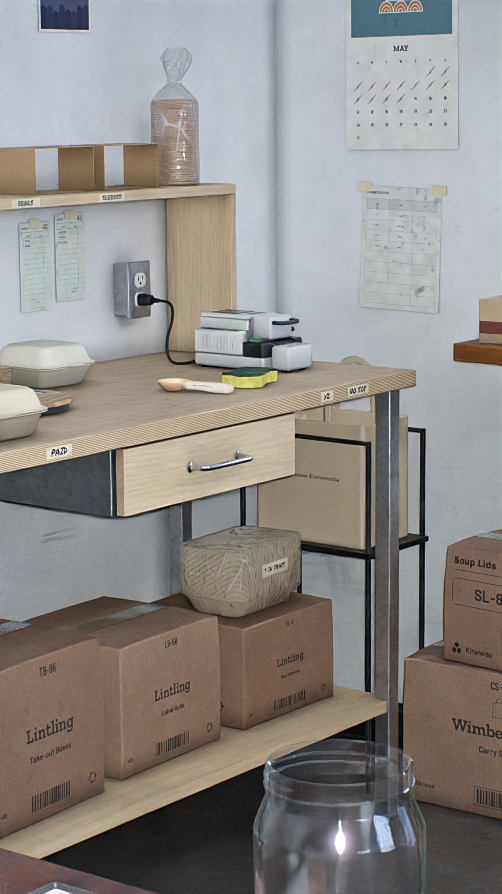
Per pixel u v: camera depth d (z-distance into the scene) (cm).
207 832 415.0
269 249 467.9
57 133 410.1
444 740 426.2
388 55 444.7
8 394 329.4
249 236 461.7
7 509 409.1
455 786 426.3
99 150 401.0
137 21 425.6
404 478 440.0
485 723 419.7
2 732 339.7
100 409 362.3
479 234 437.5
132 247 431.0
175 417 352.9
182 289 437.7
